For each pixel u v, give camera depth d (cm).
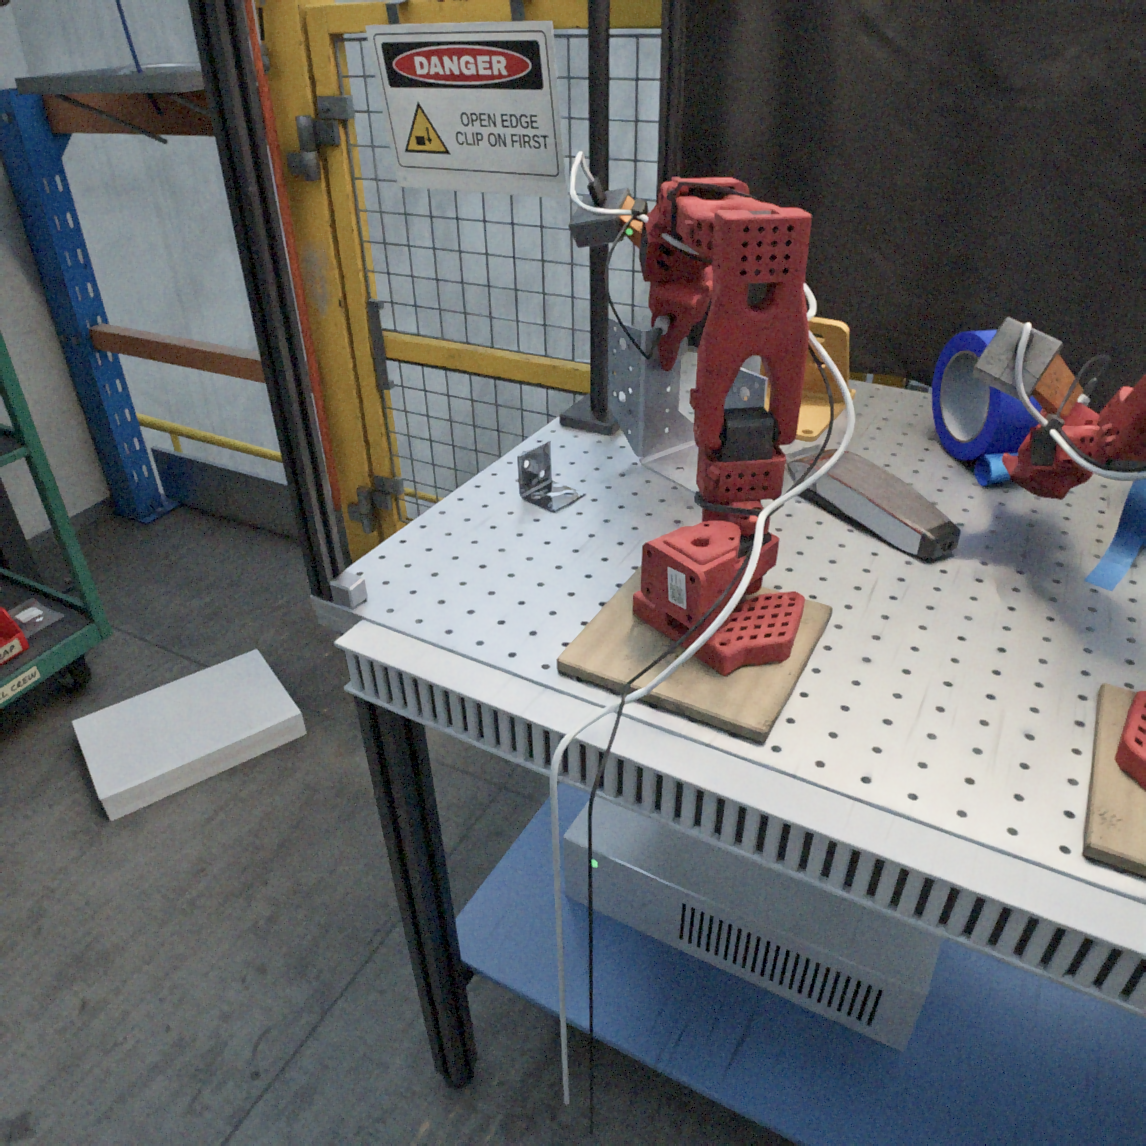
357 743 151.8
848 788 46.9
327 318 154.2
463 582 64.3
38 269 187.0
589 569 65.3
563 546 68.1
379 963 116.6
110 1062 105.1
